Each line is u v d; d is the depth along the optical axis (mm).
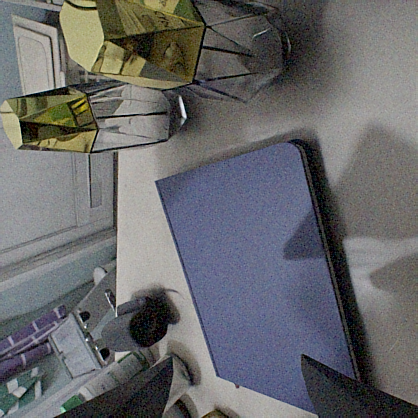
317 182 196
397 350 198
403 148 162
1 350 1565
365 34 158
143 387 129
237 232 234
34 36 1020
